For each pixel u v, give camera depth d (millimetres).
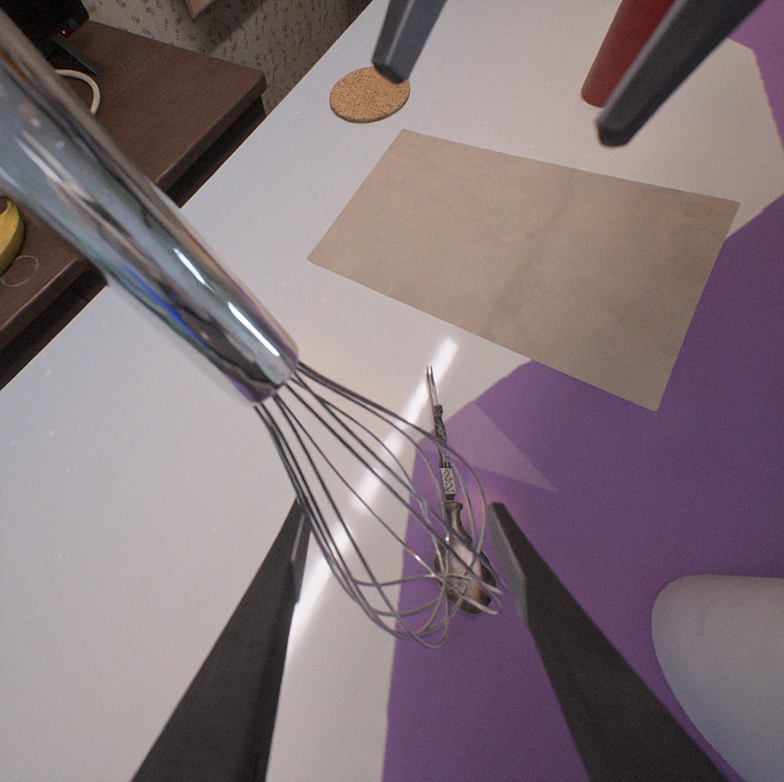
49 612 331
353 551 310
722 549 278
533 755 251
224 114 623
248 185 521
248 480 347
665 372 330
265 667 99
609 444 314
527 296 379
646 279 368
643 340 344
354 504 324
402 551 304
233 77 660
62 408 415
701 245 374
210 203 518
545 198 427
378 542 309
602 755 83
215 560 324
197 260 94
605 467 308
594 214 407
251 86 643
